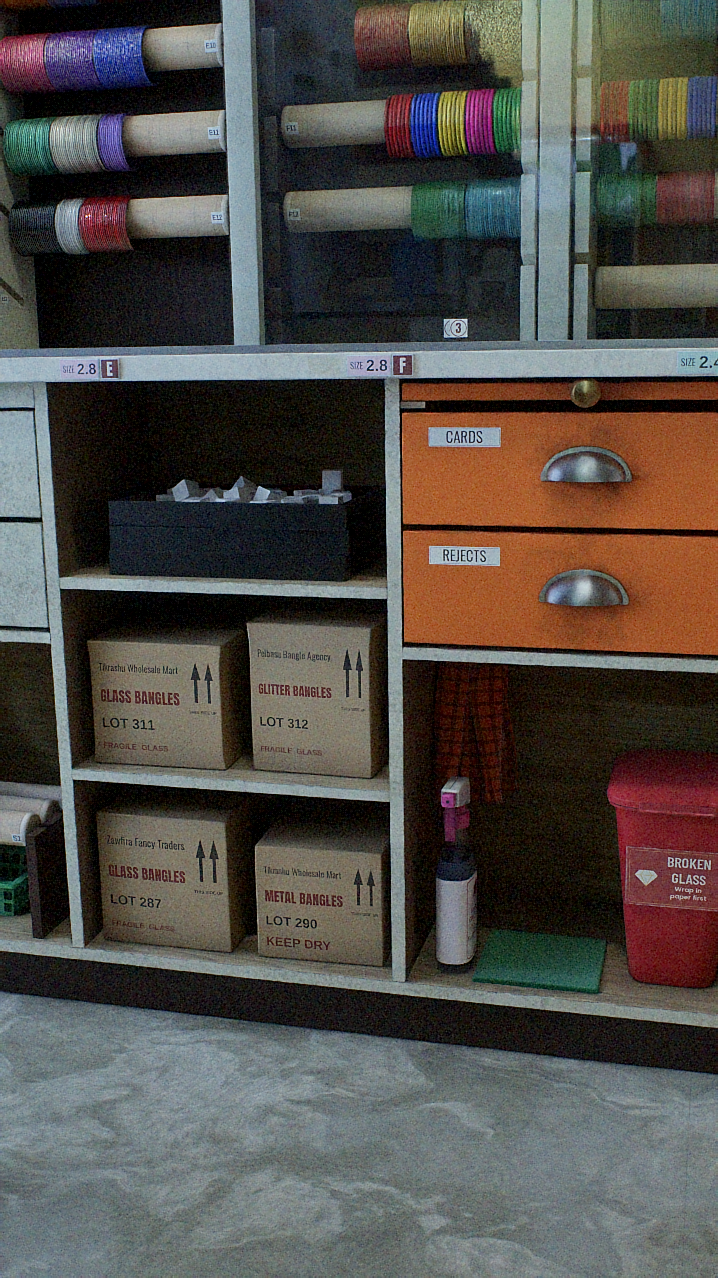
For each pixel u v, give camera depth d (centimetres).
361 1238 140.9
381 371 154.2
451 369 152.4
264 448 197.3
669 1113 162.5
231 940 184.2
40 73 164.8
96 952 186.4
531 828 199.7
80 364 163.3
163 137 163.4
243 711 185.1
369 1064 174.8
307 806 194.4
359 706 172.9
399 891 172.7
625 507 154.9
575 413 154.1
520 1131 159.4
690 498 152.9
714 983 173.5
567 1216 143.8
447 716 184.8
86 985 191.8
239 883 186.7
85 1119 163.4
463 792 173.6
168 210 165.3
